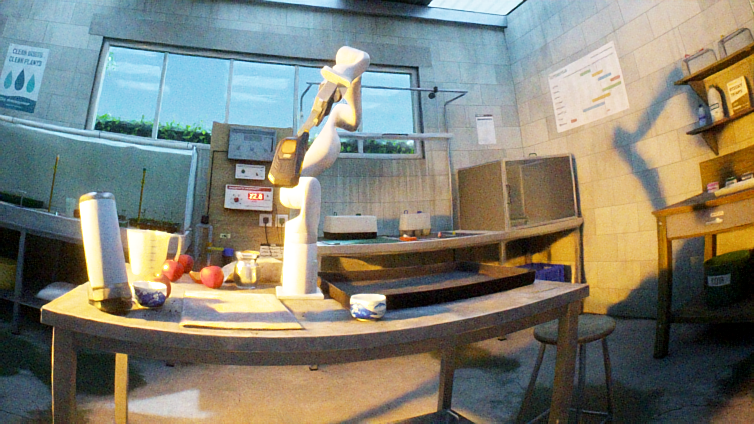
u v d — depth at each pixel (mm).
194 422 1195
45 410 999
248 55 3659
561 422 513
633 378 945
